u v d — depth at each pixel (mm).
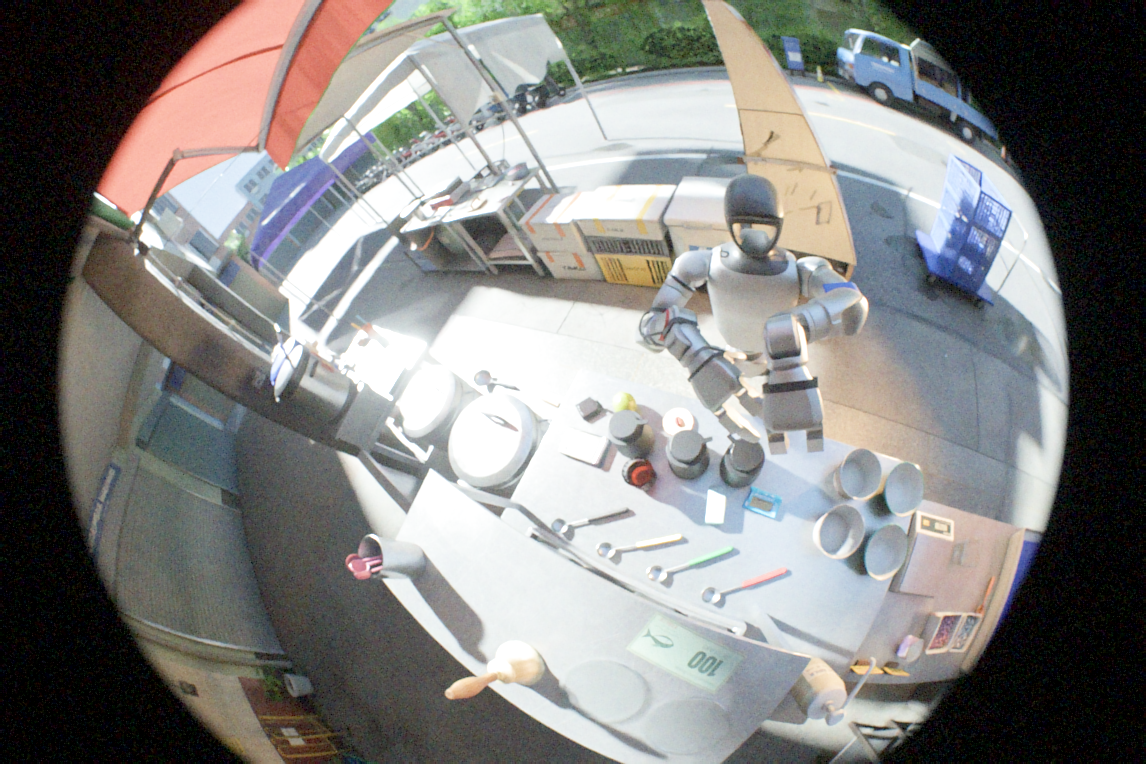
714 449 687
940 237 905
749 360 823
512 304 2595
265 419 4660
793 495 554
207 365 1055
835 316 337
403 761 852
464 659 366
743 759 468
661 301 654
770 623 374
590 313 2197
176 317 801
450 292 3140
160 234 1342
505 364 2297
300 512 2674
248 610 1945
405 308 3449
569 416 890
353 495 2373
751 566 524
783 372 344
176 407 3997
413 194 3078
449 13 904
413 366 1427
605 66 6479
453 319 2864
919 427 926
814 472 552
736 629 456
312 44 346
